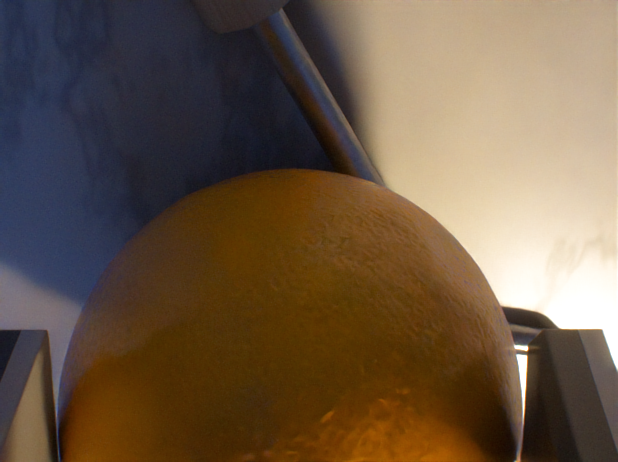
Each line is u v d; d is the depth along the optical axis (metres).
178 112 0.258
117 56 0.252
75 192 0.261
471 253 0.279
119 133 0.258
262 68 0.257
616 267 0.286
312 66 0.249
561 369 0.210
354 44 0.258
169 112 0.258
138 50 0.252
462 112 0.267
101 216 0.264
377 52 0.259
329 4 0.254
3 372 0.211
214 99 0.258
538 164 0.274
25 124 0.254
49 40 0.249
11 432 0.198
